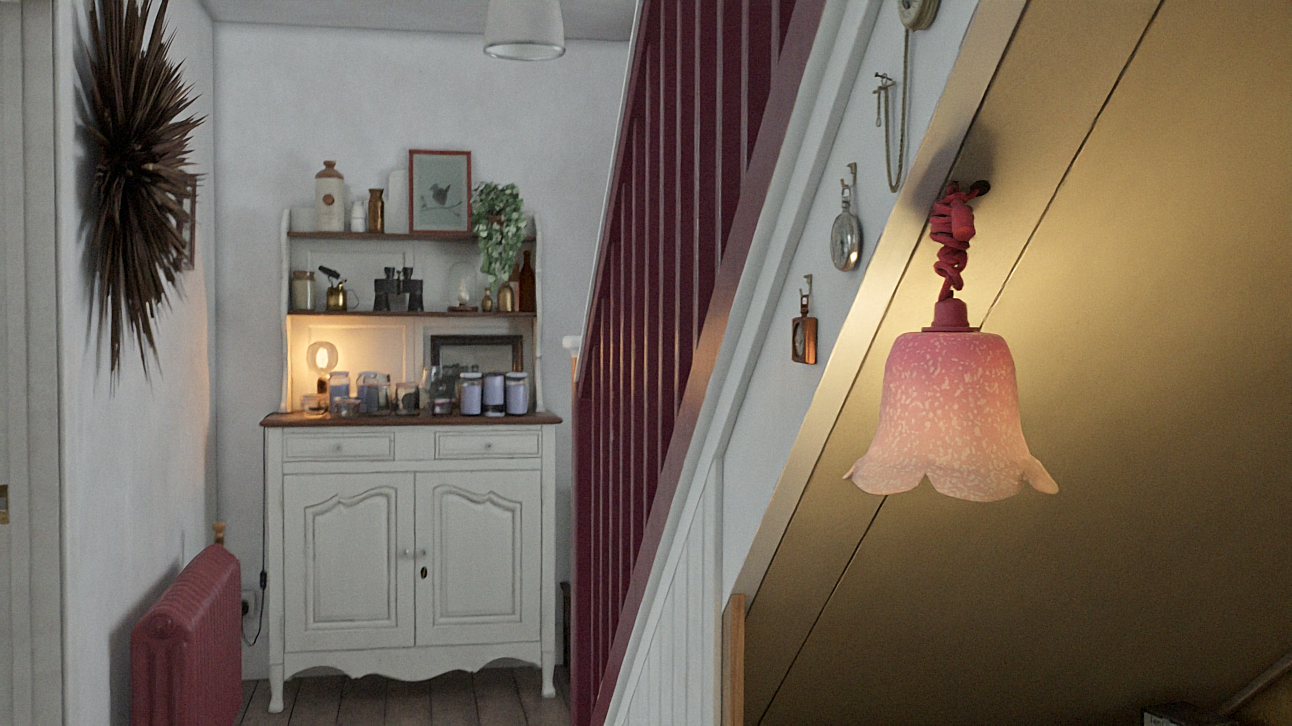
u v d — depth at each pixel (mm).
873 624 1544
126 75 2724
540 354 4585
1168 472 1324
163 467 3547
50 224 2465
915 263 998
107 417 2896
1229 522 1437
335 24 4490
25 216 2456
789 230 1161
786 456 1214
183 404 3860
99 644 2817
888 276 1007
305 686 4484
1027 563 1459
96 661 2790
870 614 1520
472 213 4507
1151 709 1846
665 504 1686
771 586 1427
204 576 3370
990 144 902
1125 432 1248
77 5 2643
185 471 3892
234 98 4486
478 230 4476
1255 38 851
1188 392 1202
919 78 894
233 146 4492
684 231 1615
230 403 4529
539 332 4561
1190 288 1069
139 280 2764
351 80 4561
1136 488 1344
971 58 835
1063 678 1769
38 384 2474
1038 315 1074
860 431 1187
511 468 4305
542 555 4338
